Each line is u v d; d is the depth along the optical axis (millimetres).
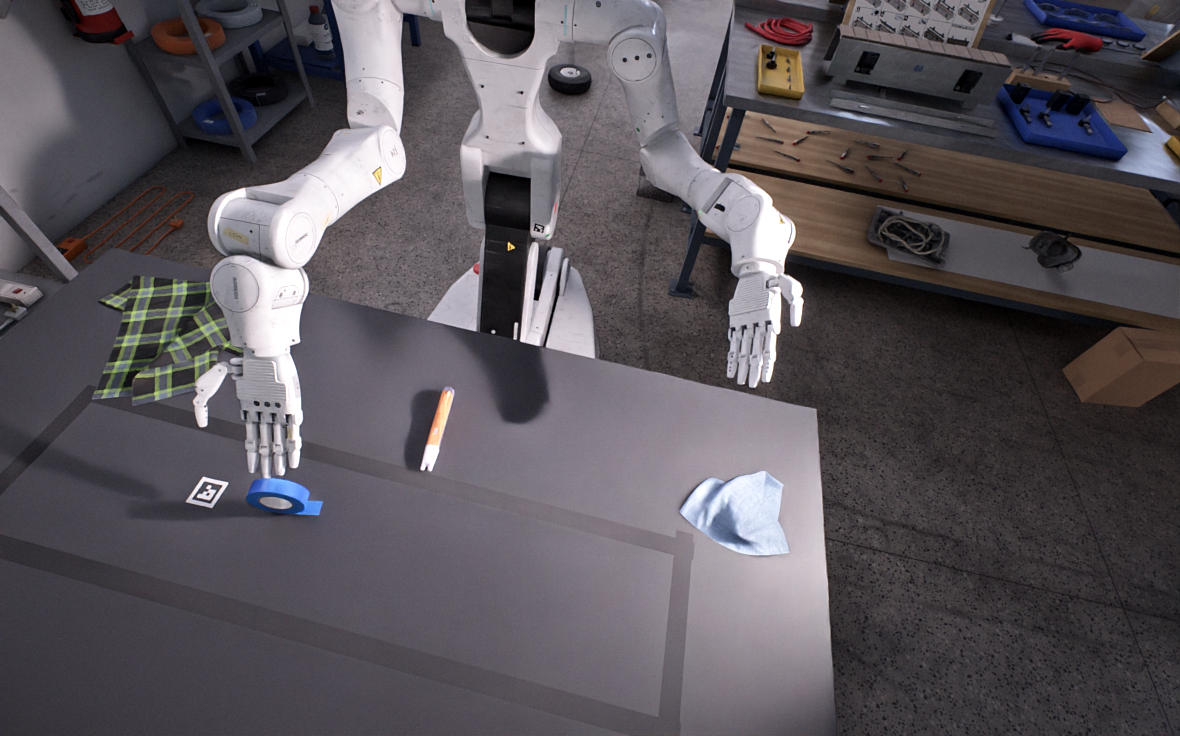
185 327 967
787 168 2530
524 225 1242
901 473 1825
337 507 807
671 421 956
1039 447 1946
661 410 969
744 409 987
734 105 1584
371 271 2175
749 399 1002
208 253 2152
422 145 2757
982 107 1672
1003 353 2224
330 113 2860
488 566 775
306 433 876
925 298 2390
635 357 2028
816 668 733
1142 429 2043
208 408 887
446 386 929
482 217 1241
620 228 2493
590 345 1551
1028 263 2248
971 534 1710
